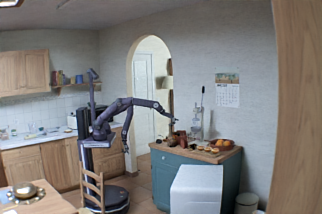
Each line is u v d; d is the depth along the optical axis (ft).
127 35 12.088
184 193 5.589
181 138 8.704
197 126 8.773
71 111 13.069
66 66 12.724
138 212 9.531
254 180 7.972
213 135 9.136
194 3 8.960
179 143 8.948
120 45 12.582
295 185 0.901
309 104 0.840
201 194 5.486
